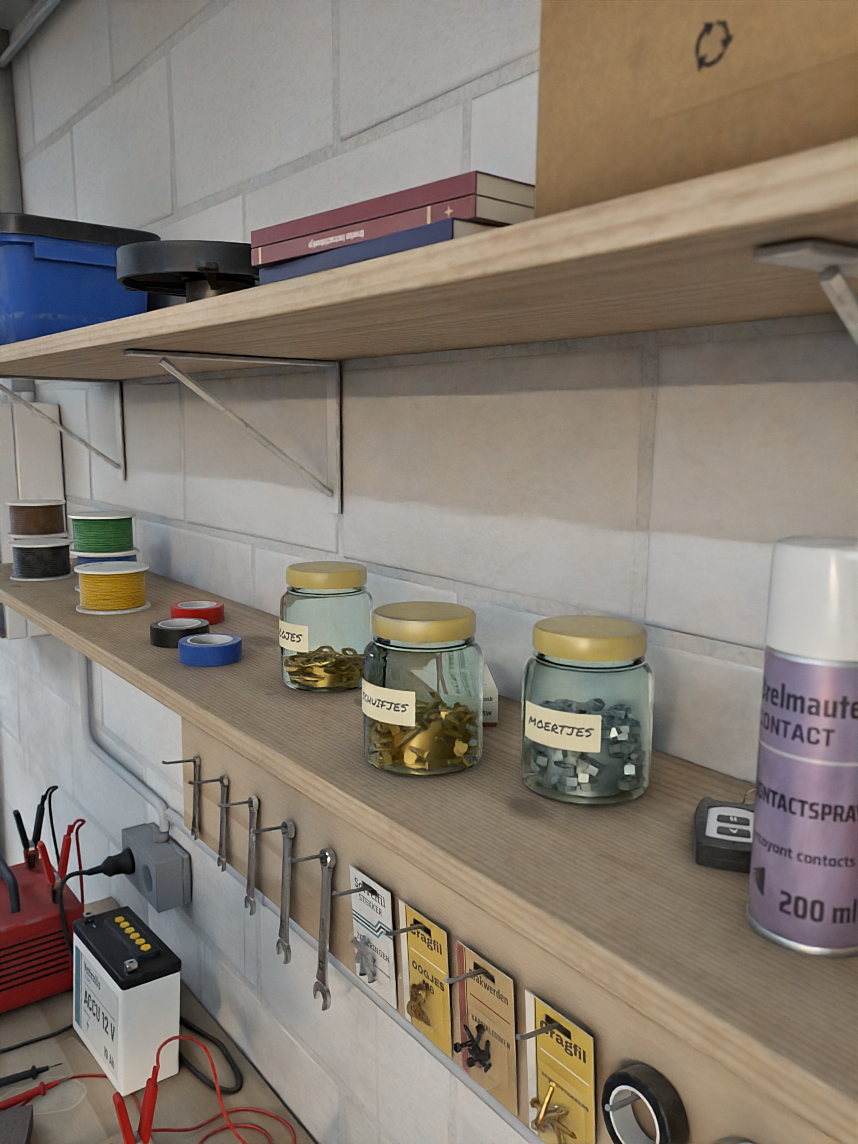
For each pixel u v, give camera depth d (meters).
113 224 1.403
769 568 0.572
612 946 0.407
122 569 1.101
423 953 0.845
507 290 0.438
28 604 1.147
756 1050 0.346
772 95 0.302
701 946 0.408
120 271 0.797
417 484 0.854
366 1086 1.029
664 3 0.331
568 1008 0.709
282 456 0.919
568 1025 0.695
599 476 0.677
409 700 0.583
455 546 0.818
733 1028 0.354
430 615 0.597
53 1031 1.330
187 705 0.759
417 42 0.797
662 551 0.636
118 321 0.747
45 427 1.685
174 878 1.370
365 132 0.872
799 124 0.295
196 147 1.157
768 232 0.306
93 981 1.258
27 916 1.370
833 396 0.531
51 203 1.629
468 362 0.782
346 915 0.968
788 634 0.392
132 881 1.441
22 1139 1.100
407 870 0.869
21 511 1.387
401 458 0.870
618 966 0.398
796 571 0.386
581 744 0.543
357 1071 1.042
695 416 0.606
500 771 0.608
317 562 0.821
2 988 1.348
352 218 0.542
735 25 0.310
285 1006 1.174
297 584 0.775
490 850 0.495
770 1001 0.371
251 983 1.255
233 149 1.081
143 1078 1.213
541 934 0.435
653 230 0.324
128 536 1.239
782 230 0.303
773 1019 0.360
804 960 0.399
